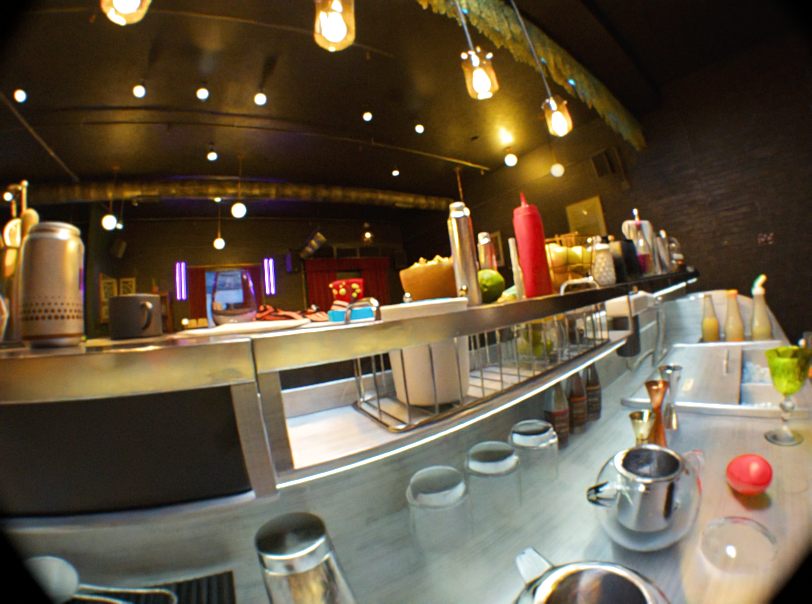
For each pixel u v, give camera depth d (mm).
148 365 98
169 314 5234
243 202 5549
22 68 1131
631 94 2720
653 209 3243
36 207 3197
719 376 529
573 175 4229
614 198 3705
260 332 270
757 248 2180
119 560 176
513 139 4422
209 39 1846
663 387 378
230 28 1809
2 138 1615
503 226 5583
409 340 193
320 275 7264
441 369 223
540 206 4828
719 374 540
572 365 294
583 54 2189
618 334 405
